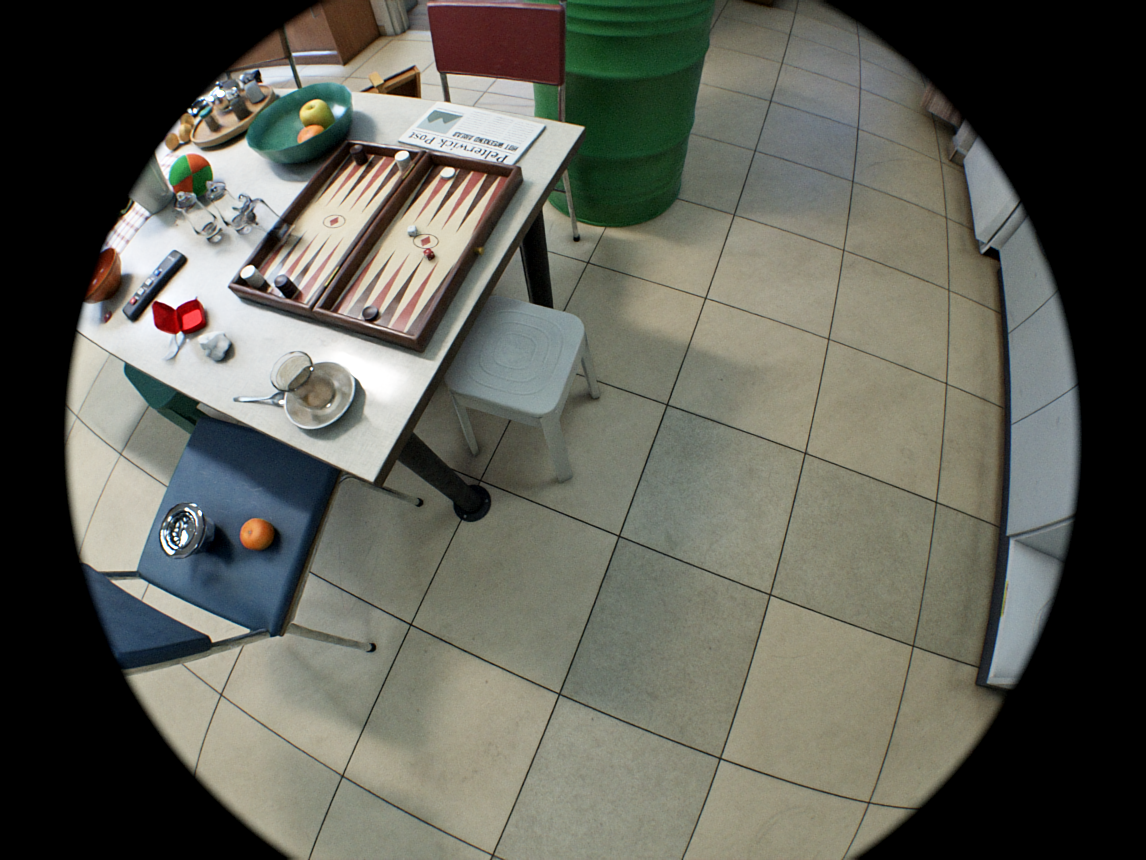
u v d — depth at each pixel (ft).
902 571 3.994
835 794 3.345
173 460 4.644
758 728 3.587
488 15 3.183
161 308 2.184
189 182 2.523
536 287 3.912
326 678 3.825
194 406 3.565
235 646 2.237
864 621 3.855
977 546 4.031
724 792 3.414
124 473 4.606
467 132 2.750
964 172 6.021
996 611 3.692
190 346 2.261
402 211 2.499
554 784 3.490
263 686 3.795
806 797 3.352
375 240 2.406
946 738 3.409
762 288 5.187
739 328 4.995
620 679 3.779
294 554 2.688
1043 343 3.822
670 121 4.385
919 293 5.131
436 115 2.840
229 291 2.386
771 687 3.701
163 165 2.971
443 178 2.577
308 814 3.383
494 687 3.784
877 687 3.643
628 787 3.464
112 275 2.317
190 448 2.971
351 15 6.902
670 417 4.636
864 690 3.642
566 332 3.387
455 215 2.467
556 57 3.355
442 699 3.755
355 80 7.203
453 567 4.163
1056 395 3.478
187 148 3.019
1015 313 4.435
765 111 6.451
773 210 5.644
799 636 3.842
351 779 3.512
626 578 4.082
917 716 3.519
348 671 3.847
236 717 3.685
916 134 6.332
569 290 5.250
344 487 4.473
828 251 5.380
